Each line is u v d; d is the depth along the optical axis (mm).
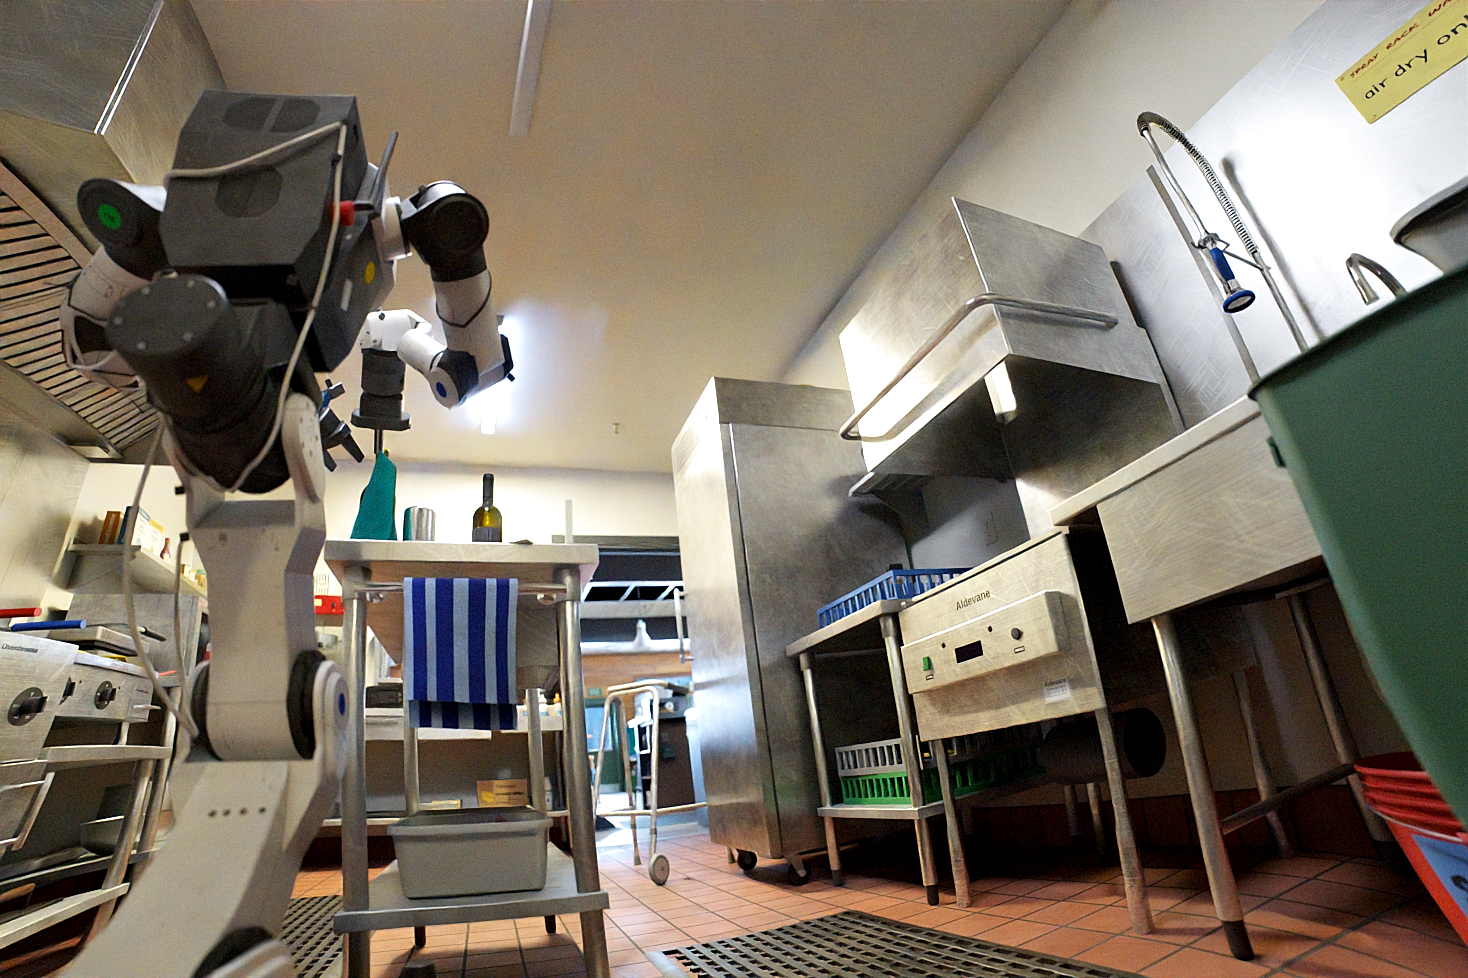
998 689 1507
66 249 1985
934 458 2203
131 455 2772
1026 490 2254
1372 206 1248
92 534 2734
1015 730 2301
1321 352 568
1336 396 555
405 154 2330
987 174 2515
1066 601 1336
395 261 961
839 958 1301
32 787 1455
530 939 1720
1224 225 1583
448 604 1054
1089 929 1182
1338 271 1312
